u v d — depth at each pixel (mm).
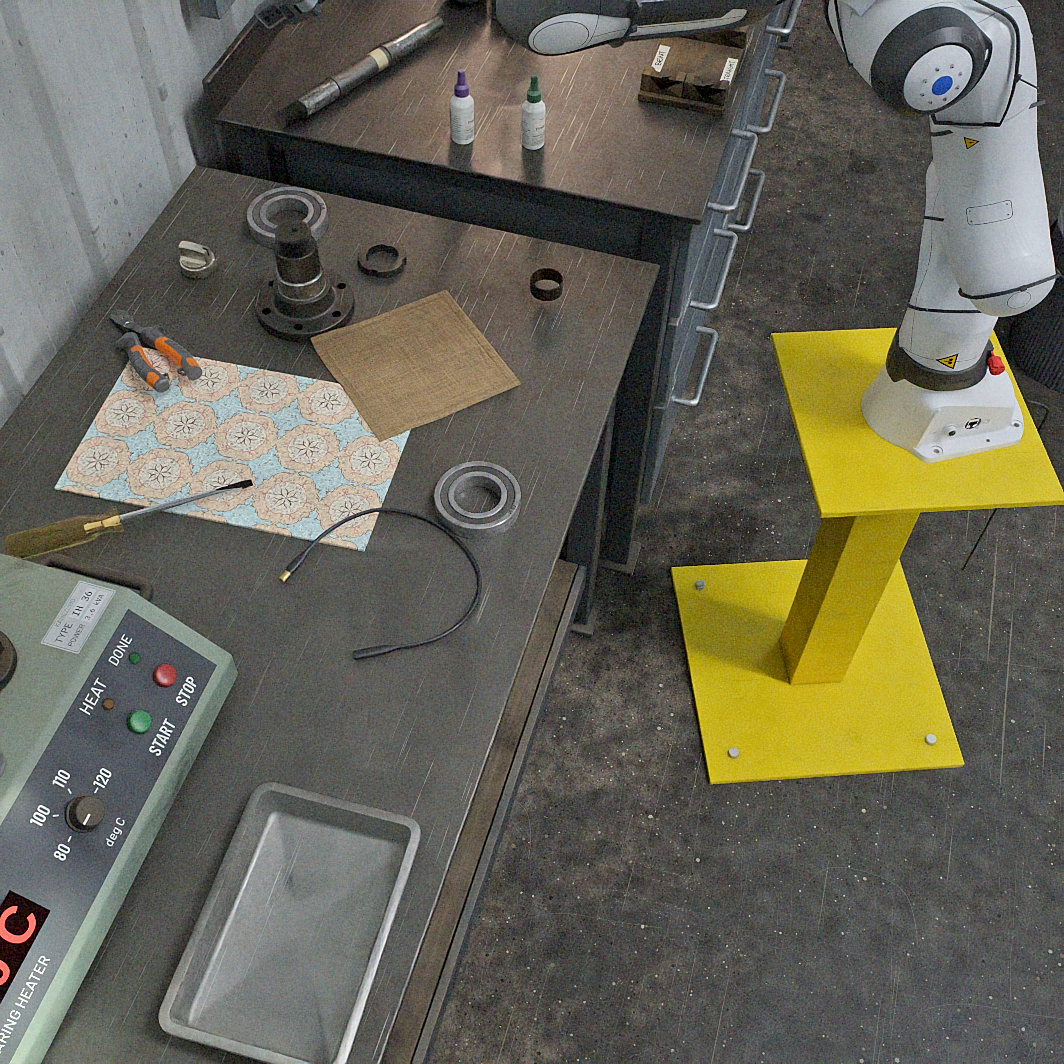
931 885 2057
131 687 1163
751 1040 1903
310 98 1771
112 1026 1077
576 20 1024
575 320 1614
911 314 1573
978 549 2475
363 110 1809
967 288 1414
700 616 2349
